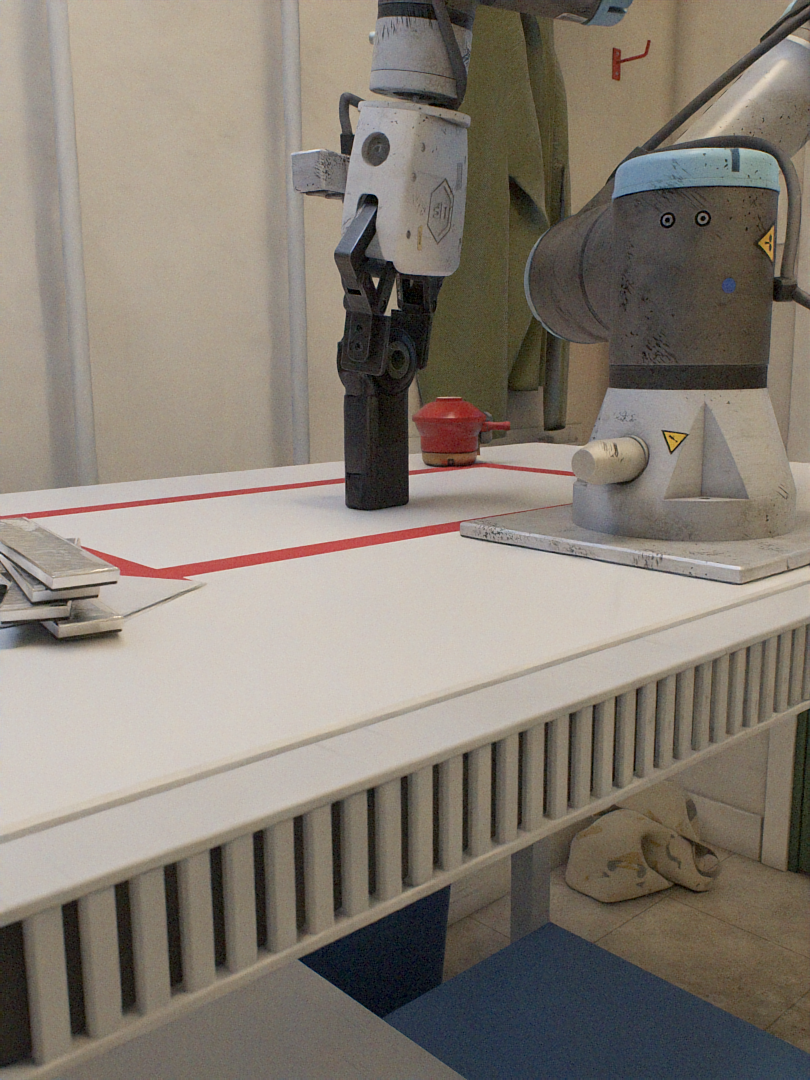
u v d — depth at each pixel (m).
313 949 0.274
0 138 1.094
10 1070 0.224
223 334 1.311
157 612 0.447
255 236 1.325
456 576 0.514
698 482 0.563
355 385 0.716
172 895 0.246
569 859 1.883
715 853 1.860
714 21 1.820
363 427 0.717
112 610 0.413
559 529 0.594
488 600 0.464
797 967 1.630
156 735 0.303
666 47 1.862
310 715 0.318
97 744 0.296
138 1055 0.813
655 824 1.844
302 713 0.320
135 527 0.667
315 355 1.415
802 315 1.762
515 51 1.465
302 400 1.328
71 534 0.642
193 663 0.373
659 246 0.552
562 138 1.504
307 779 0.278
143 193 1.212
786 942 1.699
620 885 1.809
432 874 0.305
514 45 1.466
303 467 1.010
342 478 0.917
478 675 0.356
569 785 0.350
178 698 0.335
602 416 0.598
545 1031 1.126
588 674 0.366
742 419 0.559
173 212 1.242
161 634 0.412
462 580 0.505
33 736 0.302
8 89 1.093
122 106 1.181
